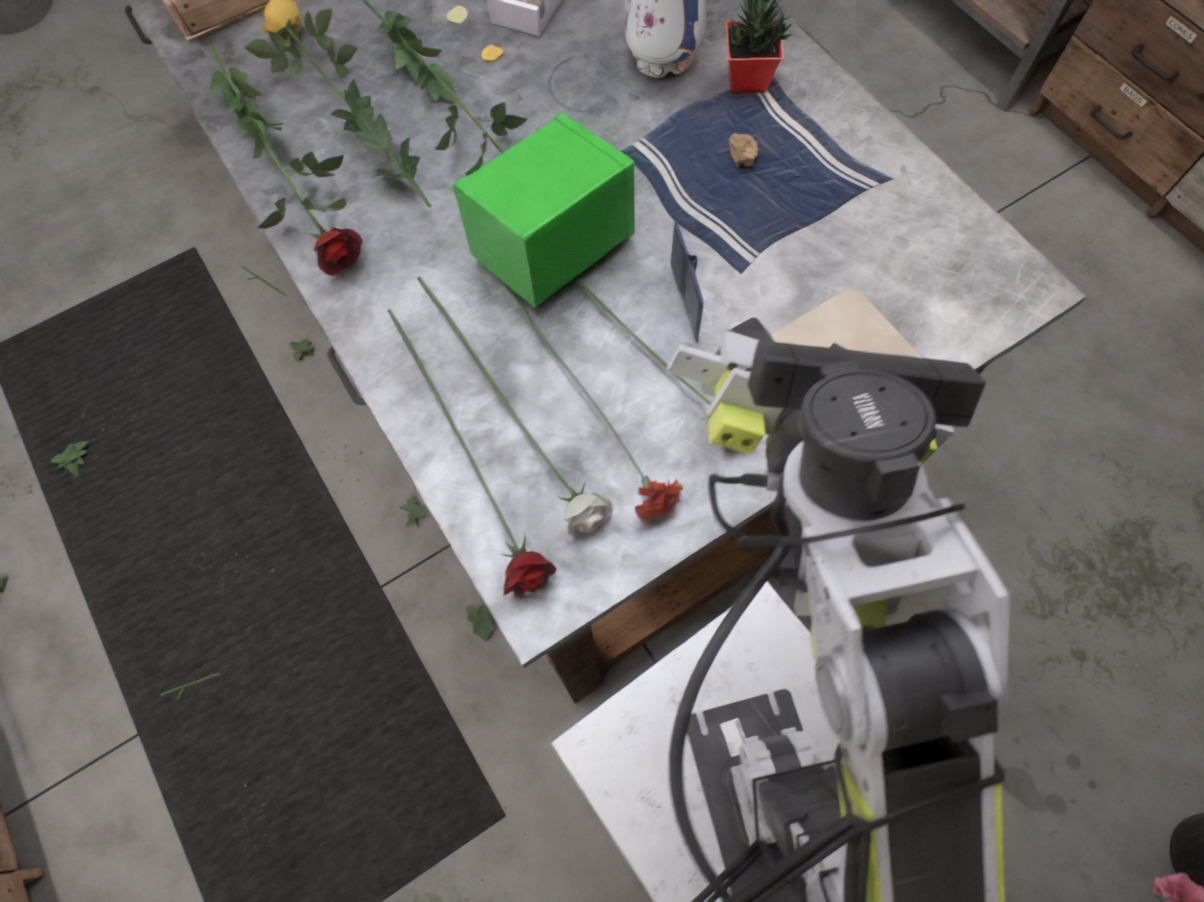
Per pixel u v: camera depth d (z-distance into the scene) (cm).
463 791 172.2
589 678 160.1
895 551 41.8
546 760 174.5
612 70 130.3
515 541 100.1
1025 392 205.3
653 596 165.6
